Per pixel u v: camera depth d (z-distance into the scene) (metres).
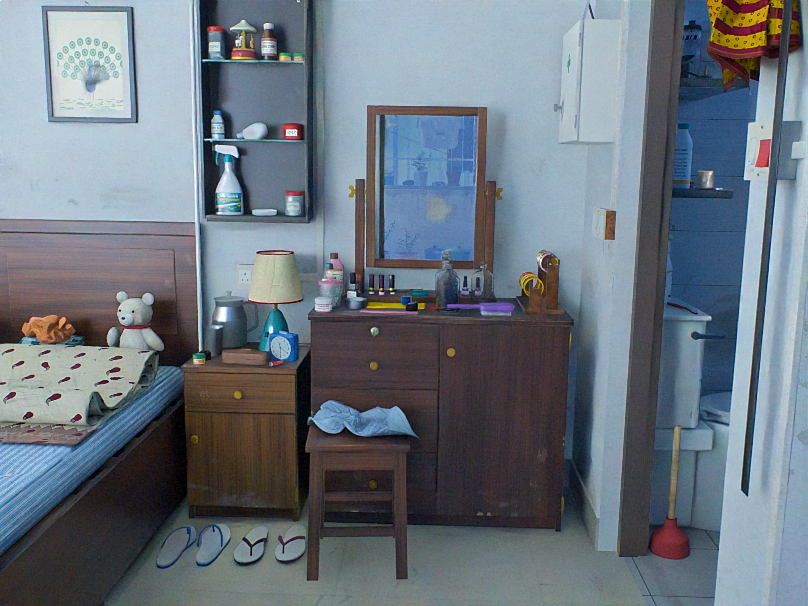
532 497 2.657
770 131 1.218
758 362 1.237
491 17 2.810
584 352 2.858
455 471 2.650
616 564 2.477
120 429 2.326
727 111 2.830
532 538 2.642
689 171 2.457
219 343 2.773
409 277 2.972
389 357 2.593
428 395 2.610
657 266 2.378
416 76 2.851
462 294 2.826
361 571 2.409
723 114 2.832
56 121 2.902
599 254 2.633
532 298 2.649
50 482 1.914
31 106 2.911
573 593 2.304
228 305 2.850
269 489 2.703
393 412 2.465
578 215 2.915
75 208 2.968
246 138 2.824
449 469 2.650
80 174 2.947
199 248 2.872
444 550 2.549
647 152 2.314
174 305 2.962
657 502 2.715
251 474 2.696
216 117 2.825
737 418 1.417
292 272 2.792
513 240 2.937
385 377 2.605
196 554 2.497
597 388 2.620
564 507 2.887
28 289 2.969
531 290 2.645
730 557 1.436
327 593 2.282
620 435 2.498
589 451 2.730
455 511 2.674
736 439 1.419
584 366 2.852
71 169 2.945
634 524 2.503
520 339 2.570
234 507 2.758
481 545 2.587
